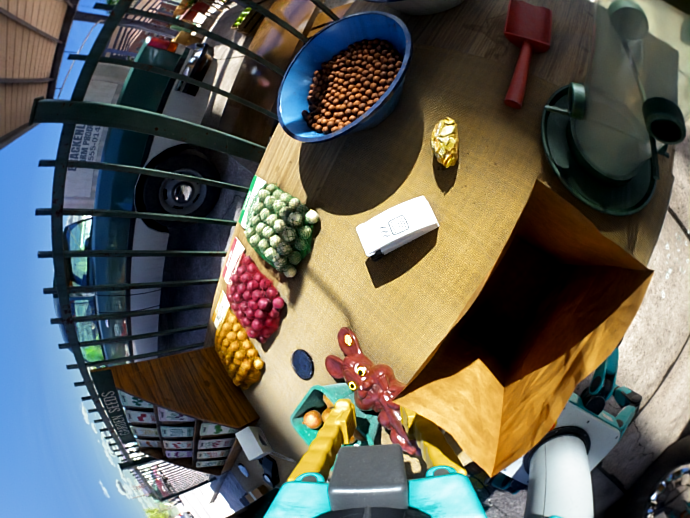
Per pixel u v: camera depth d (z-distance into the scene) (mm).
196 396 461
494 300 244
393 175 309
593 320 80
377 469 84
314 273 389
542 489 278
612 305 66
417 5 224
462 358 158
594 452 329
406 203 267
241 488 2397
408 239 286
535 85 195
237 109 1147
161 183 1599
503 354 205
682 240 347
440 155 244
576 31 129
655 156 57
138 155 1308
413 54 278
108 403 385
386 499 69
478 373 142
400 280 308
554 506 205
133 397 399
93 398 589
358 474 82
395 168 307
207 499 3581
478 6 207
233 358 500
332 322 371
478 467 877
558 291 163
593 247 71
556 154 190
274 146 448
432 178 280
